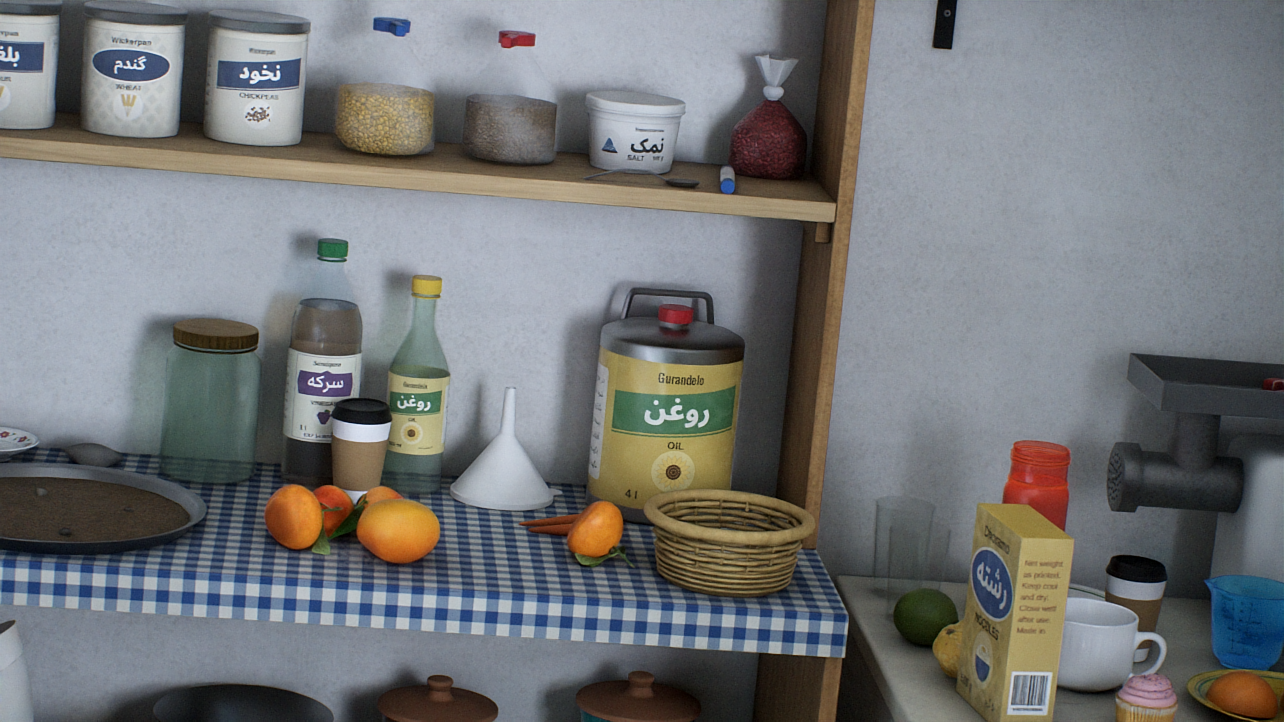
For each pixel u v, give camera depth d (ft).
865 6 10.776
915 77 11.576
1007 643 10.122
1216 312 11.862
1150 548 12.038
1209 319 11.866
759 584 10.471
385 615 10.267
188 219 11.462
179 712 11.646
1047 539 10.056
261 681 11.854
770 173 11.295
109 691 11.813
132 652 11.788
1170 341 11.871
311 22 11.348
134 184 11.418
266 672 11.849
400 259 11.558
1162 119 11.687
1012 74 11.604
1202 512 12.025
